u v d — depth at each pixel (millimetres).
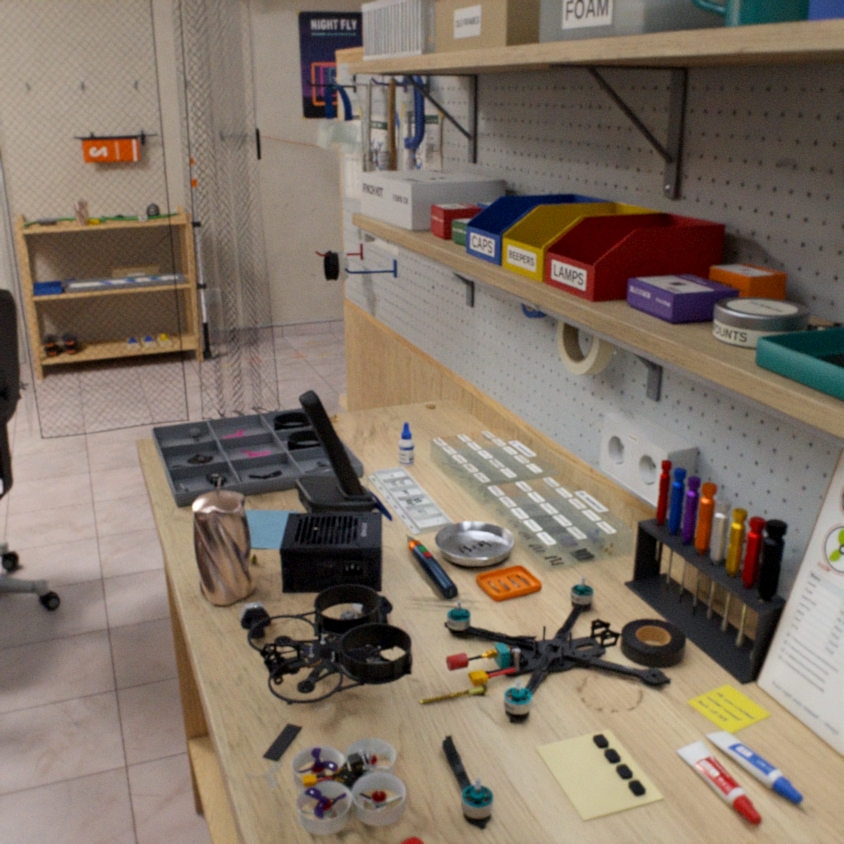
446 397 1870
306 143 5343
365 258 2262
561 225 1152
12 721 2199
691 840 752
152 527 3200
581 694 941
